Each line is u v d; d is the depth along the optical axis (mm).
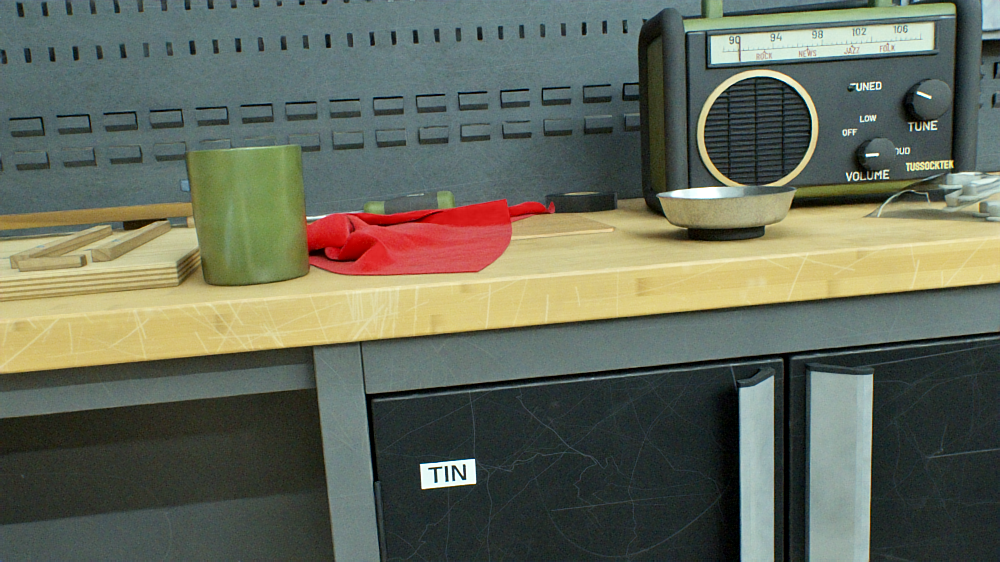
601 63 1091
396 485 609
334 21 1038
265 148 597
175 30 1016
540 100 1089
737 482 645
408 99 1067
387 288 570
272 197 605
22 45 996
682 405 628
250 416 1175
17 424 1134
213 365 605
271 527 1207
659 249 662
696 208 670
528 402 611
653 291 595
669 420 629
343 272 637
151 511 1180
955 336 659
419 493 612
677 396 626
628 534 641
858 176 850
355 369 589
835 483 636
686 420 631
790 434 645
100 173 1033
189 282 645
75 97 1014
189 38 1020
